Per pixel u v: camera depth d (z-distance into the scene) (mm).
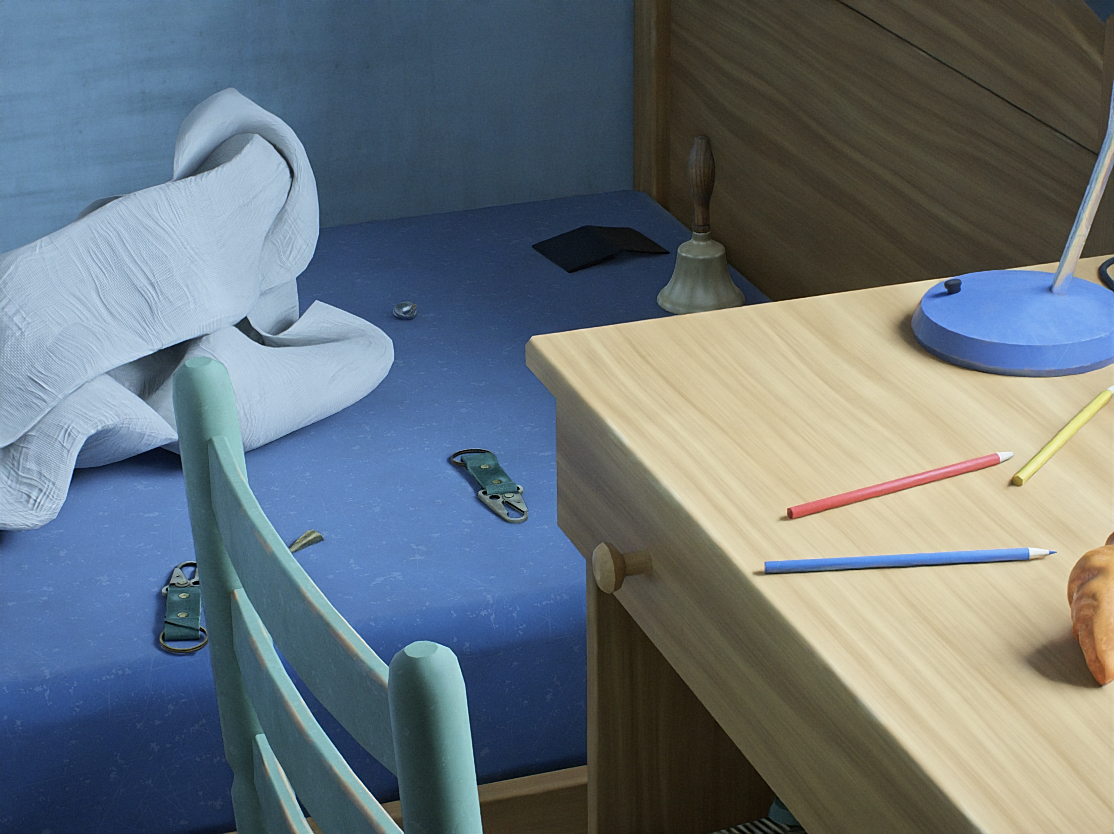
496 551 2173
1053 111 2164
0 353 2233
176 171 2413
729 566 1535
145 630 2060
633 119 3018
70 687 1996
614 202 2905
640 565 1701
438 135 2988
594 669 1912
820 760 1488
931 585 1503
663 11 2922
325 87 2925
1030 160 2224
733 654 1590
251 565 1441
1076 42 2115
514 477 2296
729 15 2771
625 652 1913
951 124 2346
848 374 1767
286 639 1395
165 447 2312
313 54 2907
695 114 2896
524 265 2740
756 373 1770
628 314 2620
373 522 2222
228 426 1540
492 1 2951
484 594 2108
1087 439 1673
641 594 1727
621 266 2735
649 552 1702
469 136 3000
